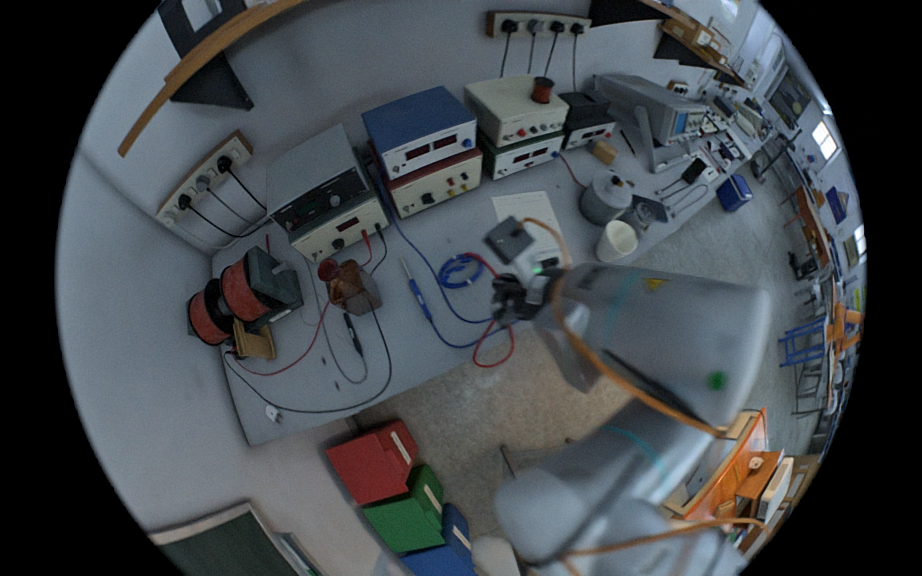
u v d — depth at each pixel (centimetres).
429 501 80.1
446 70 56.5
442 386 125.9
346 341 55.0
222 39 9.5
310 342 54.8
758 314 7.6
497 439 116.6
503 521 13.1
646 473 10.2
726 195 153.3
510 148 57.6
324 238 53.5
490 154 59.3
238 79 28.9
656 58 65.7
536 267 30.6
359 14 31.8
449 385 126.0
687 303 12.4
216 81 21.5
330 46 36.0
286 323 56.1
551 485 11.7
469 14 41.3
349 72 44.9
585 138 68.6
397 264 60.5
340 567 37.1
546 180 67.8
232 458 36.7
